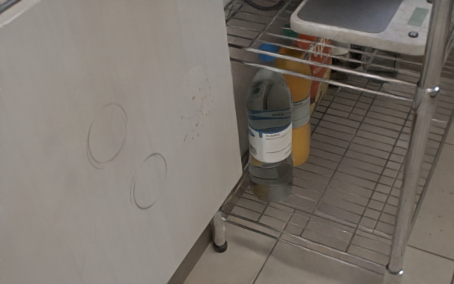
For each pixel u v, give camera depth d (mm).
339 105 1553
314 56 1179
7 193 528
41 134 549
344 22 846
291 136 1068
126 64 641
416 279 1128
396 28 826
